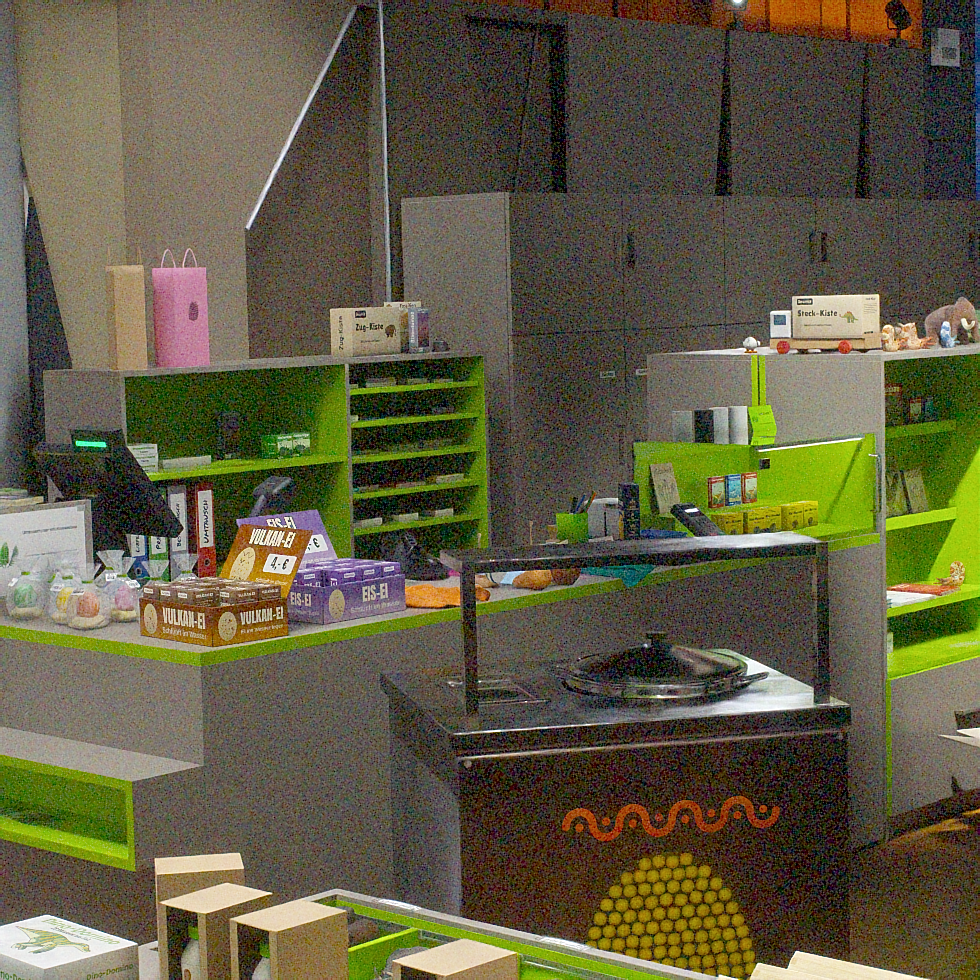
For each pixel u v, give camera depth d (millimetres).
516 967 2264
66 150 7873
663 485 6812
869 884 6510
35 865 5400
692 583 6199
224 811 4990
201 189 8105
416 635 5412
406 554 6100
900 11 11444
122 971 2647
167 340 7371
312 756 5178
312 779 5181
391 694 4812
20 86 7722
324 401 7891
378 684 5325
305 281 8587
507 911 4273
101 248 8001
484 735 4247
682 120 10124
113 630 5282
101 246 8001
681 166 10133
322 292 8654
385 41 8748
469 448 8328
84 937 2693
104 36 7973
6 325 7601
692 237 9207
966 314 7482
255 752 5050
